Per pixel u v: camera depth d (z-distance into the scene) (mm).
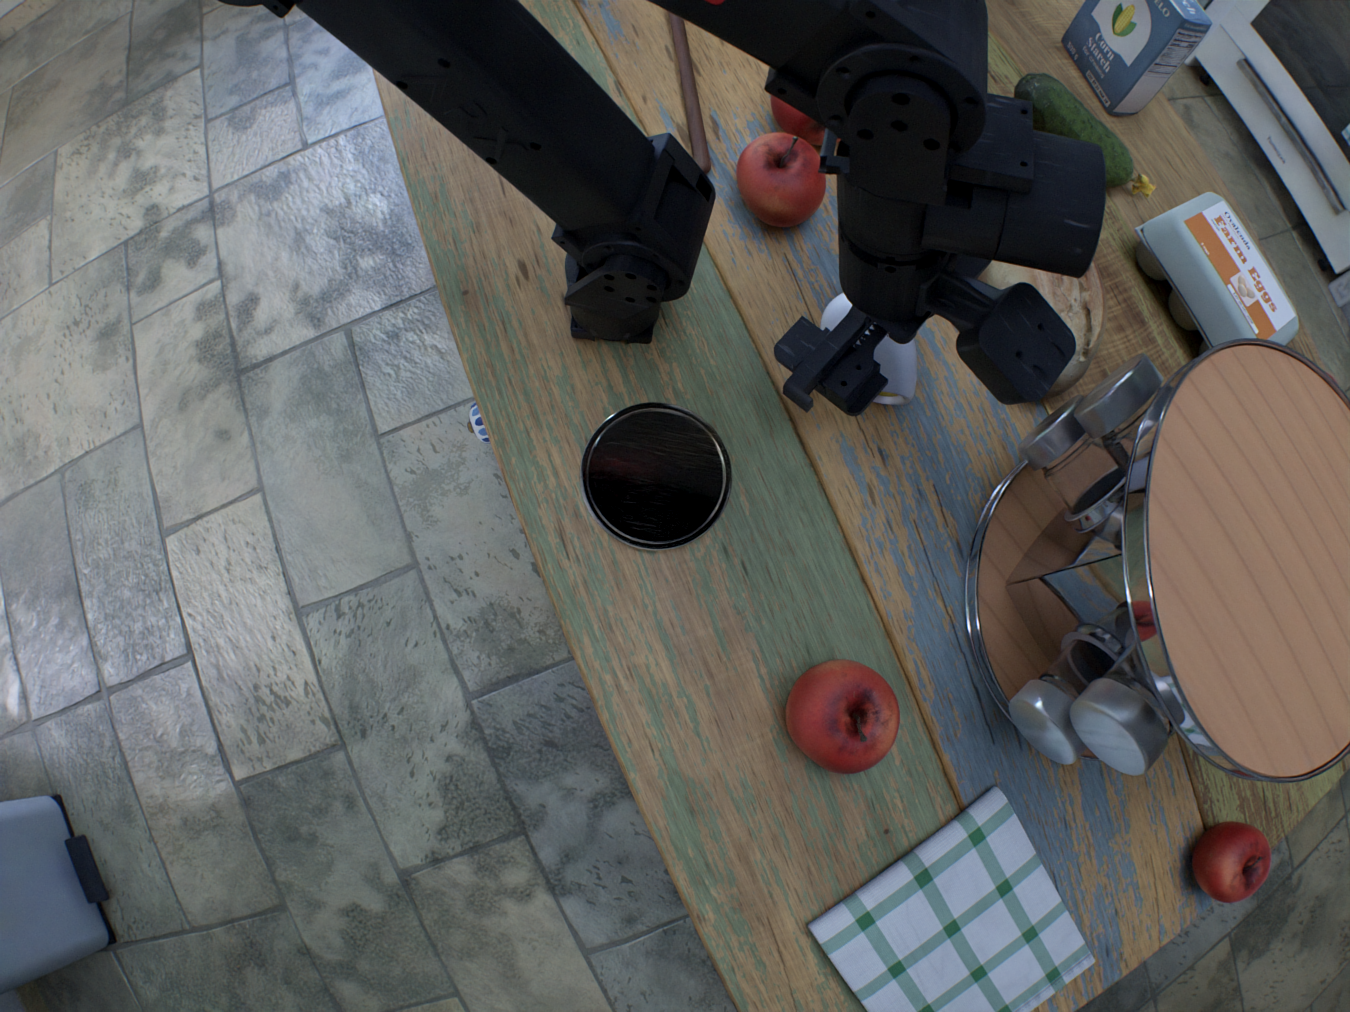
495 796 1138
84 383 1230
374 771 1129
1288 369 322
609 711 448
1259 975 1119
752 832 437
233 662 1145
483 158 329
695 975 1090
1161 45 493
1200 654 282
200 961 1005
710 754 447
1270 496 303
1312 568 297
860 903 414
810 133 523
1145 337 541
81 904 937
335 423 1255
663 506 476
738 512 482
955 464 501
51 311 1258
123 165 1351
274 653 1157
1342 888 1173
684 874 428
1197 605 287
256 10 1478
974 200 276
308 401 1260
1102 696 316
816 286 523
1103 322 461
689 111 538
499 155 323
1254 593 291
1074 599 395
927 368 516
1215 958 1130
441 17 250
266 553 1194
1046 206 267
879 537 486
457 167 526
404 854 1101
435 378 1287
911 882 418
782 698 458
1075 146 265
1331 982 1112
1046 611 430
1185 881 443
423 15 244
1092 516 407
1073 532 419
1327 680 284
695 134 532
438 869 1100
